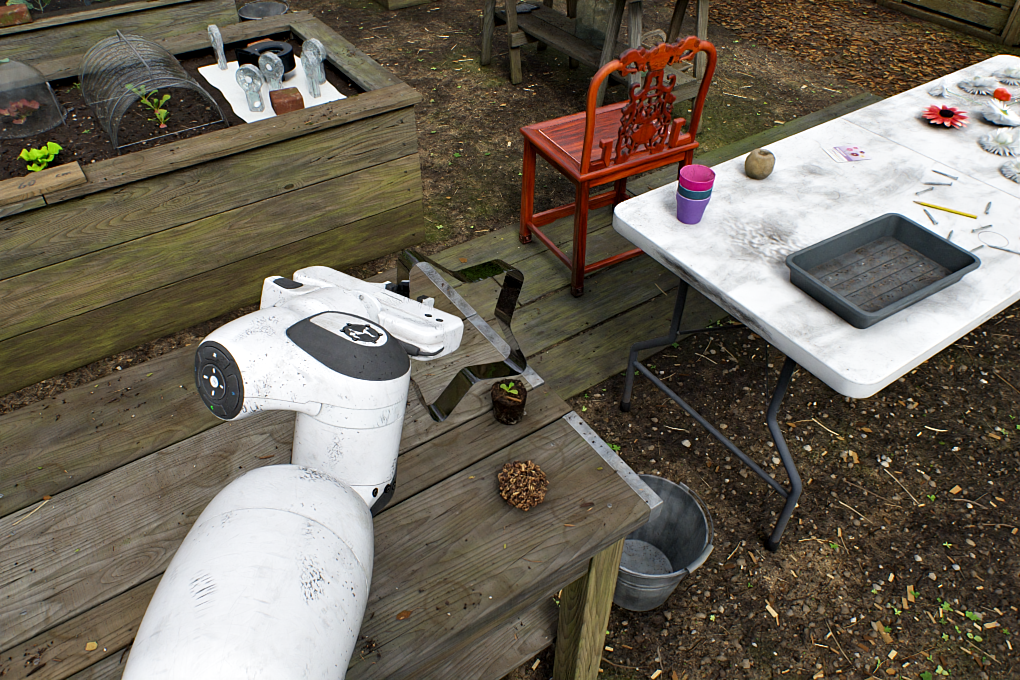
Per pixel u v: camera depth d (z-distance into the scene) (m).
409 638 0.964
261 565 0.360
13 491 1.133
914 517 2.048
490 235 3.044
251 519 0.387
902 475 2.154
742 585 1.894
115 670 0.932
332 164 2.567
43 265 2.207
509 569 1.039
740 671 1.731
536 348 2.543
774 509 2.066
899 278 1.634
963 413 2.334
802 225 1.790
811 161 2.022
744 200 1.872
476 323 1.426
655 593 1.738
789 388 2.412
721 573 1.918
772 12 5.045
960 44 4.616
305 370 0.609
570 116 2.747
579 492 1.136
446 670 1.469
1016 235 1.762
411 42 4.599
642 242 1.774
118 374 1.320
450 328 0.791
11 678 0.924
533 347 2.547
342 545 0.403
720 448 2.225
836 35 4.719
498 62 4.368
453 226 3.091
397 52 4.478
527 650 1.500
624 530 1.103
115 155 2.395
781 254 1.700
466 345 1.380
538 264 2.899
